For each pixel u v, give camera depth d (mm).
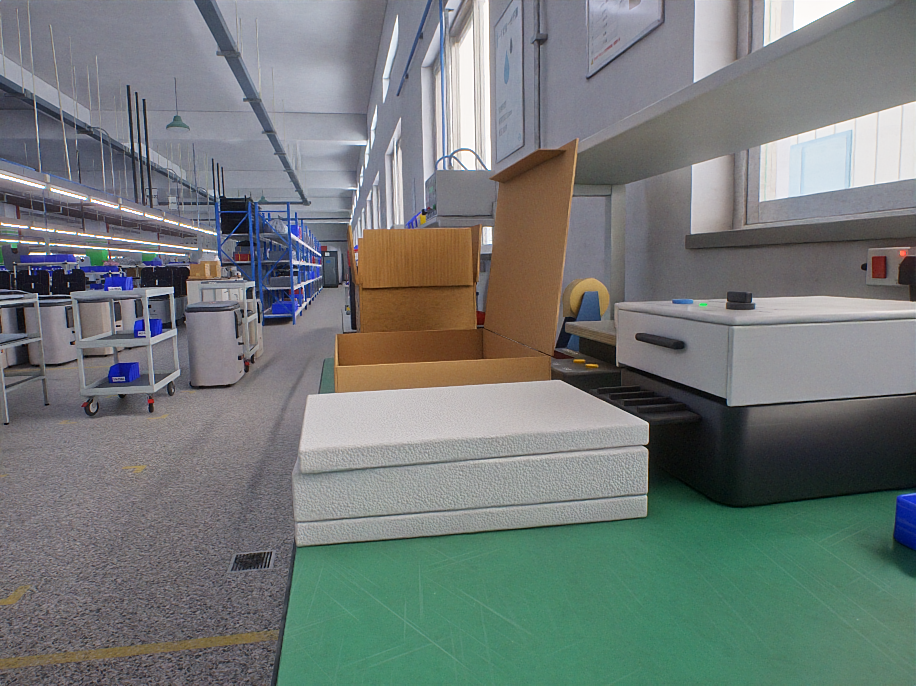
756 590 395
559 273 747
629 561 439
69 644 1672
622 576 418
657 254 1484
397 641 350
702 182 1330
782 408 521
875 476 549
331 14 8337
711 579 411
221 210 10929
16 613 1827
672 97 760
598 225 1814
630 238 1618
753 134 921
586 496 501
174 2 7800
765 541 464
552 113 2150
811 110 774
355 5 8066
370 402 608
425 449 475
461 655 336
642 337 632
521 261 907
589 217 1876
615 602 386
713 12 1288
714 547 457
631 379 687
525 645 344
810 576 410
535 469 492
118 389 4362
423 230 1128
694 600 386
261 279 11049
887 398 541
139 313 8343
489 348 1054
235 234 10927
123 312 8051
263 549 2243
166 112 13089
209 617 1803
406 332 1076
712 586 402
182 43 9238
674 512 523
